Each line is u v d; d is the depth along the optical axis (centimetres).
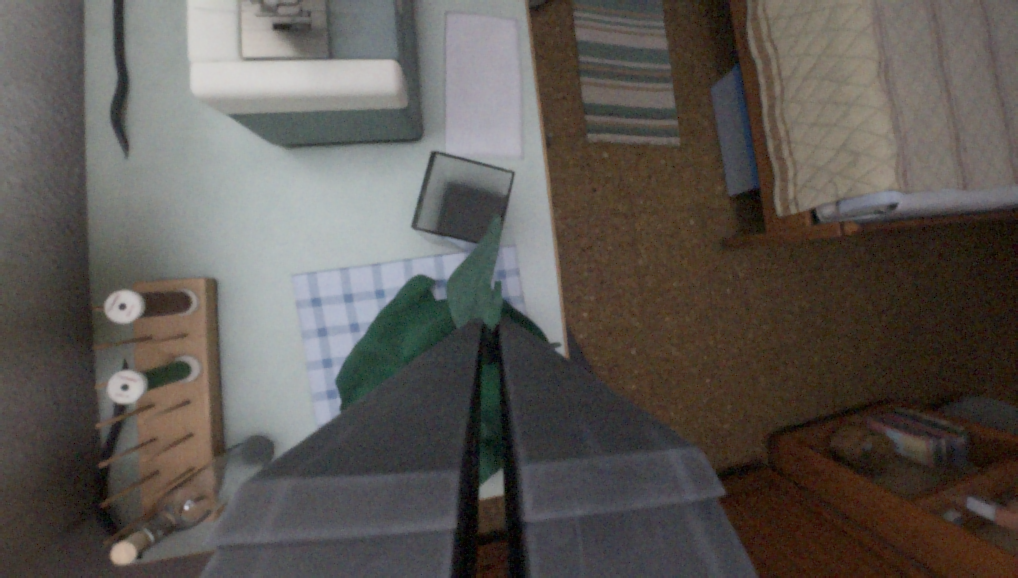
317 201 26.7
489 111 29.7
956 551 68.2
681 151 120.5
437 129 28.9
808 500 93.1
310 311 26.0
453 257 28.4
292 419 25.4
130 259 23.8
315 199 26.7
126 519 22.8
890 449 110.4
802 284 128.0
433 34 29.3
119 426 22.8
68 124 23.8
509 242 29.5
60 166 23.1
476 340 8.0
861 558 73.1
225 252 25.2
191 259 24.7
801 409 124.6
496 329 10.8
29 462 19.8
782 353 124.2
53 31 23.2
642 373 112.5
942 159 73.2
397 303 26.2
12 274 20.0
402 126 24.8
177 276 24.4
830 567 72.2
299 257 26.2
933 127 73.2
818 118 81.7
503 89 30.0
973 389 144.9
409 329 26.2
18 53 21.1
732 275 121.7
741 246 112.0
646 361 113.0
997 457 99.4
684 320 116.7
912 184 70.0
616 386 110.4
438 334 24.6
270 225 25.9
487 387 25.1
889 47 71.6
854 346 131.6
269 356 25.3
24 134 21.2
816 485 101.6
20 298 20.3
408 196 28.1
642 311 113.7
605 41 116.8
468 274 18.7
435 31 29.3
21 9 21.4
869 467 111.5
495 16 30.3
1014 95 80.6
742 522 88.7
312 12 19.1
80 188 24.3
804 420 124.7
